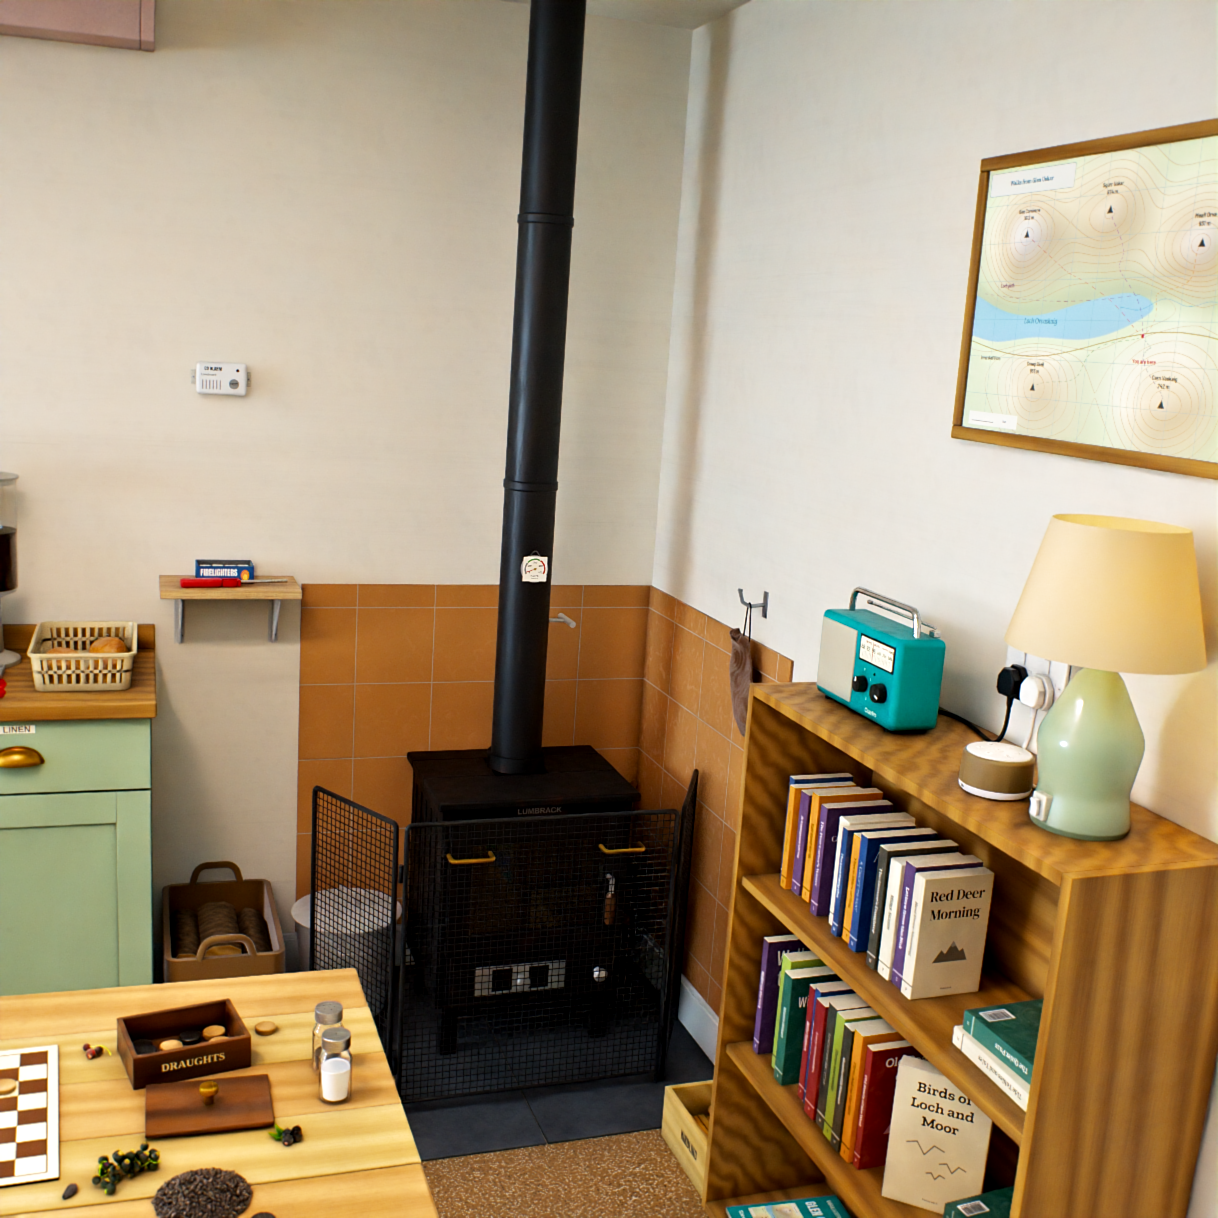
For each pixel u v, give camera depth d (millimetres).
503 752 3240
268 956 3004
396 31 3117
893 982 2041
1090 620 1589
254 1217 1416
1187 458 1741
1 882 2768
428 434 3345
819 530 2737
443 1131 2860
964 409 2229
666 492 3534
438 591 3431
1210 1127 1720
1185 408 1750
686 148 3396
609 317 3438
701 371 3311
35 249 2959
